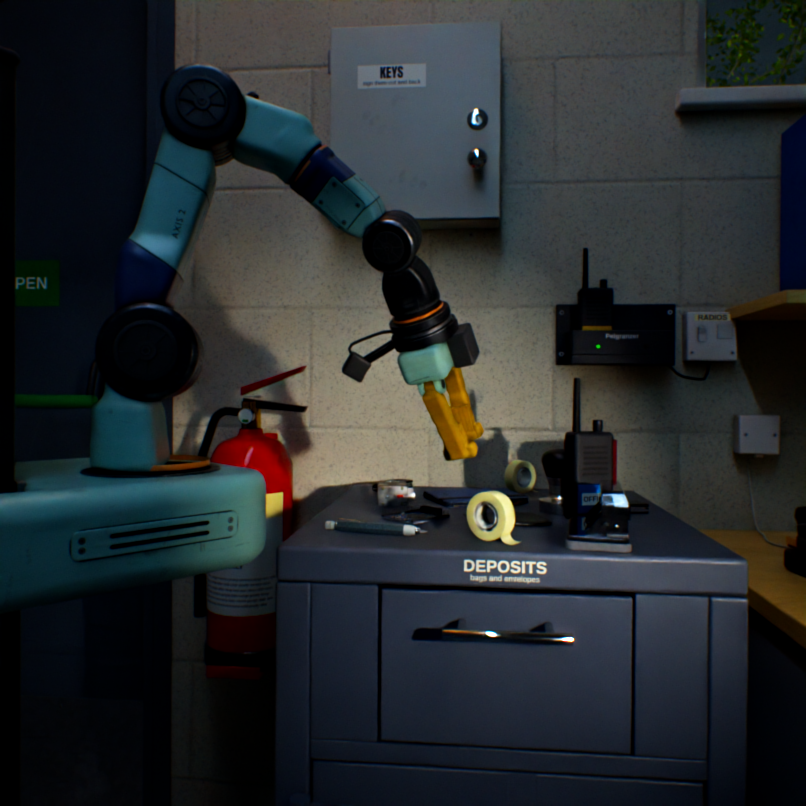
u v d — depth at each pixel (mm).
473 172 1177
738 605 701
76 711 1479
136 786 1467
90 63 1471
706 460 1216
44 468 619
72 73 1474
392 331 686
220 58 1293
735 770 702
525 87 1241
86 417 1475
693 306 1217
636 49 1223
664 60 1219
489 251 1249
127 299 580
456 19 1252
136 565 509
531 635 675
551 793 721
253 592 1122
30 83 1483
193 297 1300
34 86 1482
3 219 488
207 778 1301
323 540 773
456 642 724
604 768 714
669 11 1218
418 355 665
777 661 787
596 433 897
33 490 495
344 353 1274
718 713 704
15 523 452
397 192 1189
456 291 1254
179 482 544
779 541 1112
